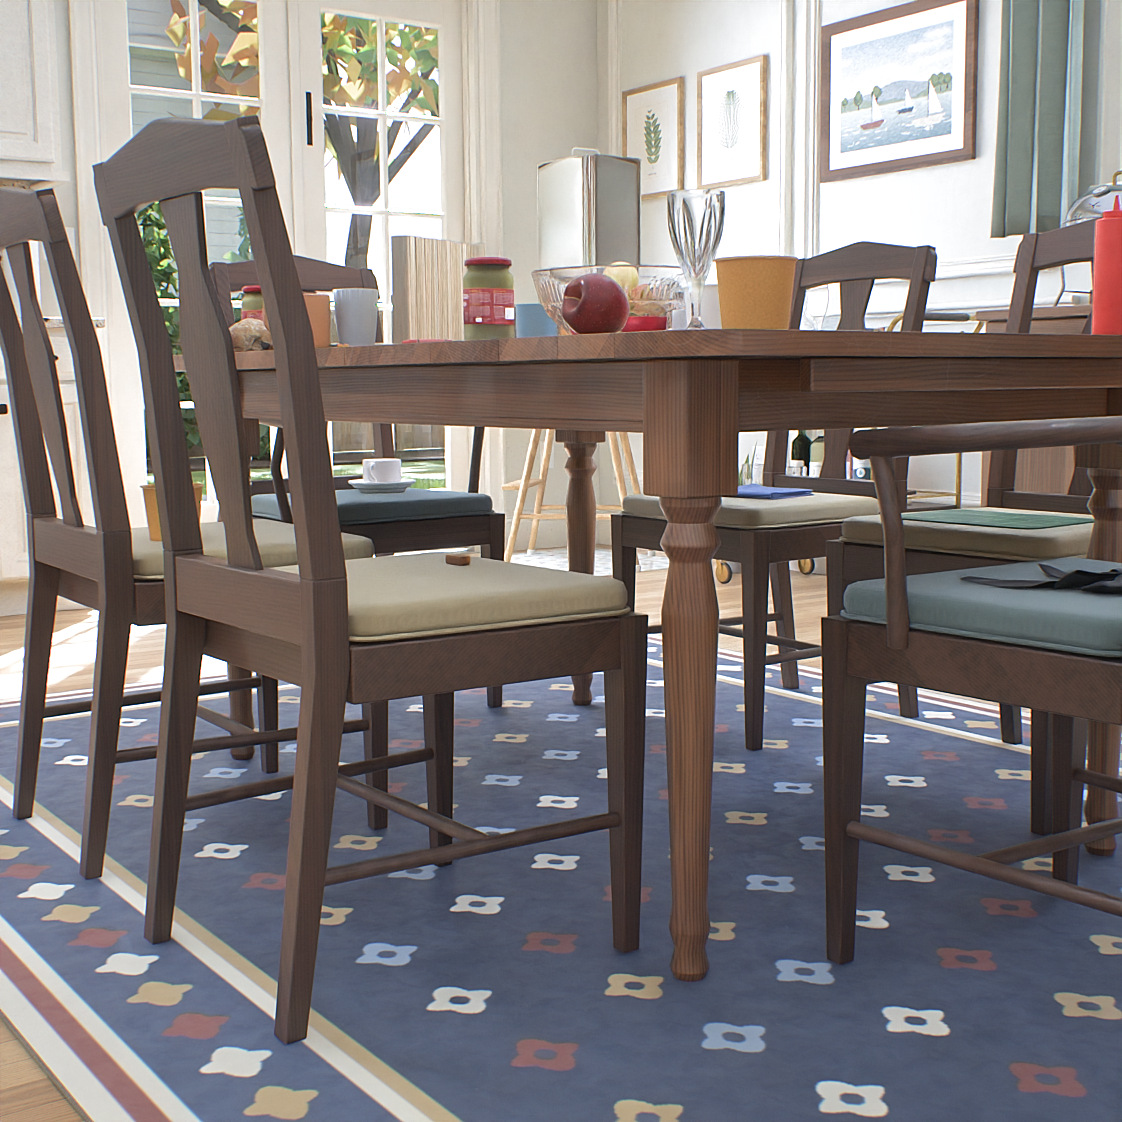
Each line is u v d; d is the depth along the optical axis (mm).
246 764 2830
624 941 1876
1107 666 1515
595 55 6437
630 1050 1607
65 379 4671
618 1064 1575
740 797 2576
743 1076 1545
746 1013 1698
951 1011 1699
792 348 1619
